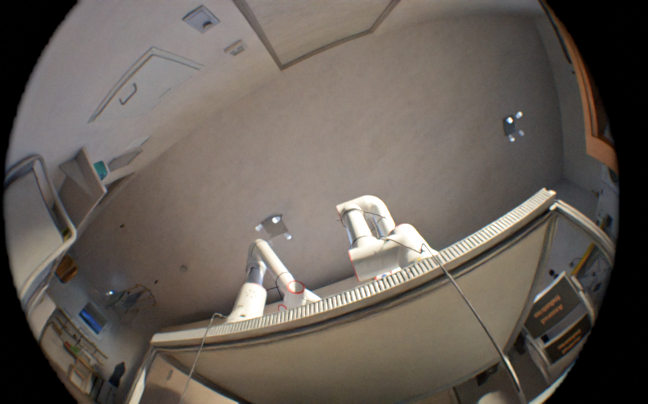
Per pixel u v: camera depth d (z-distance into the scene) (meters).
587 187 1.533
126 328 3.445
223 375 0.717
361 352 0.611
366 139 2.068
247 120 1.982
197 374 0.725
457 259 0.430
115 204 2.320
